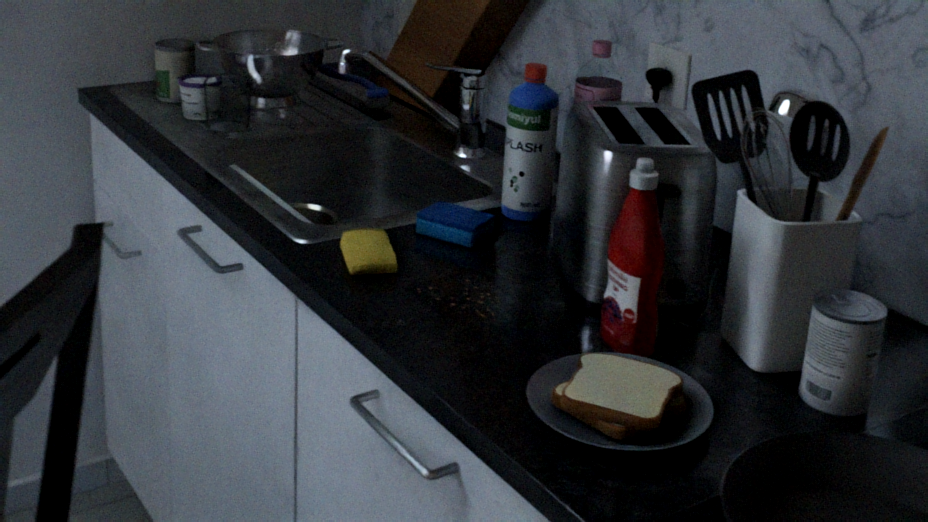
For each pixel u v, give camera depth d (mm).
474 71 1855
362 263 1425
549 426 1128
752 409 1182
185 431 1952
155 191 1917
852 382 1169
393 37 2371
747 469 1001
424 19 2091
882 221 1423
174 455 2024
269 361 1593
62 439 897
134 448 2238
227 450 1787
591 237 1351
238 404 1718
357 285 1410
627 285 1249
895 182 1399
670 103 1699
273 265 1484
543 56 1954
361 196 2053
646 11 1727
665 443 1090
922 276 1385
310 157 1978
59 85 2164
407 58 2160
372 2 2424
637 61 1758
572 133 1443
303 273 1434
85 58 2178
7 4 2068
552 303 1394
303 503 1557
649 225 1230
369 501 1383
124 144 2029
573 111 1473
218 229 1692
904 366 1292
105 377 2352
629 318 1254
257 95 2109
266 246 1508
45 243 2236
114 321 2238
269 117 2042
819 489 1034
